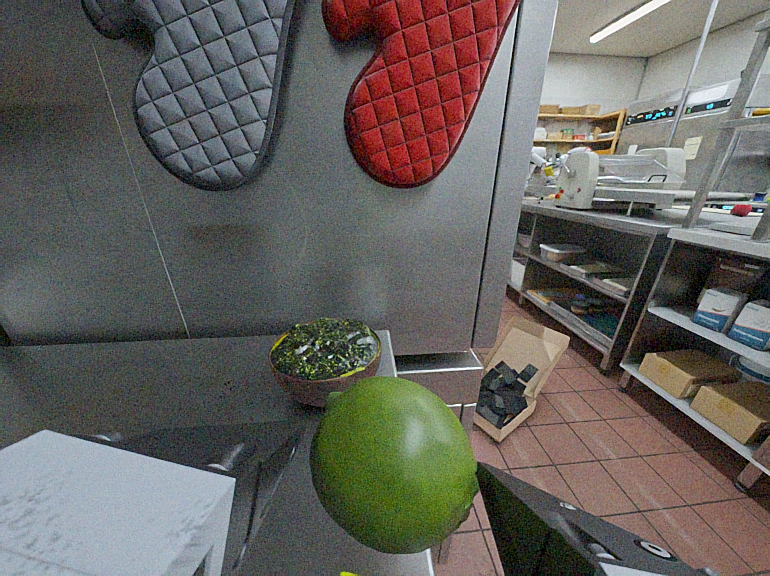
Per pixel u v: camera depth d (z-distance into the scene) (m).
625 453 1.181
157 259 0.362
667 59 3.691
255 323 0.412
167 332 0.406
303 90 0.301
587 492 1.036
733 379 1.236
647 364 1.372
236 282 0.384
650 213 1.698
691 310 1.305
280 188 0.340
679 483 1.057
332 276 0.392
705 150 2.769
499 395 1.415
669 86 3.689
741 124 0.961
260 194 0.341
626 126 3.607
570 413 1.388
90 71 0.278
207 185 0.312
